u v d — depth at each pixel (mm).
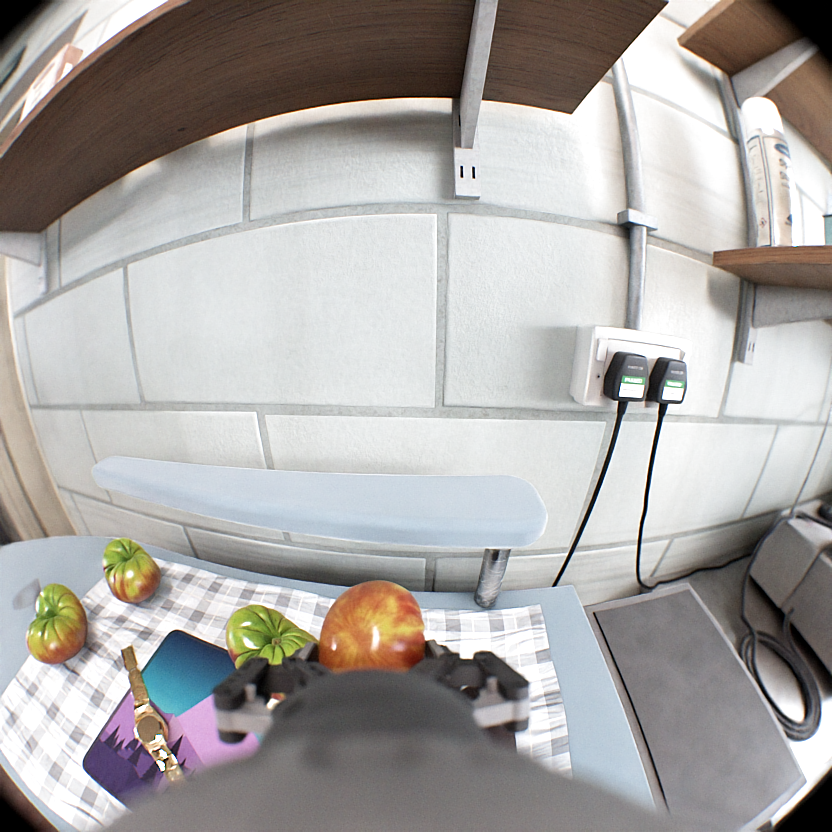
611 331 261
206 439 382
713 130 175
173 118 170
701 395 314
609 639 251
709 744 94
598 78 135
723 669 159
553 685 209
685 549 414
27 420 757
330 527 237
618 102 188
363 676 73
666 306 282
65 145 118
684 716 135
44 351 351
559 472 368
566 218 264
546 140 231
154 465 290
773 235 149
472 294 301
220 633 256
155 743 114
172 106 151
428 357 328
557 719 174
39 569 240
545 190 254
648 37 132
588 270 280
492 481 282
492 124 231
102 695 137
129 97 111
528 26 99
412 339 323
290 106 208
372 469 381
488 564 292
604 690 190
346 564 444
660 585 408
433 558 430
